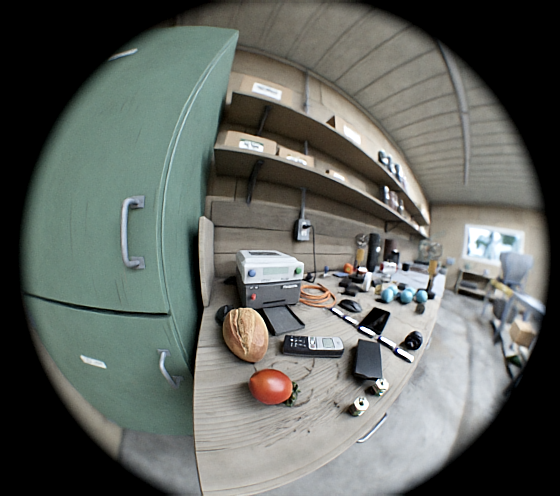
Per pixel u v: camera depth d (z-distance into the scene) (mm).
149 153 130
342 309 452
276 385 129
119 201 123
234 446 60
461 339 694
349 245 1088
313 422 103
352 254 1131
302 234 806
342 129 621
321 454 54
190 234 386
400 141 1288
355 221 1111
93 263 106
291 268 434
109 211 115
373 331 306
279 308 428
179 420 206
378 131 1158
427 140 965
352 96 838
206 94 181
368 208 1018
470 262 1800
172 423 190
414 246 2151
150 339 177
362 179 1086
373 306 463
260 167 515
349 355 237
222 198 646
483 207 1229
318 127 579
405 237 1818
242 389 154
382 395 124
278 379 138
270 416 113
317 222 903
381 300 512
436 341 881
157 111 105
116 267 136
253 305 400
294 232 841
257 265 387
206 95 185
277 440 77
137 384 148
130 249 149
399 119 897
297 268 437
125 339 146
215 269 675
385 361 199
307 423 102
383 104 786
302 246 883
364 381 164
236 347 210
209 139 400
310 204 881
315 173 567
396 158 1433
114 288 136
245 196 696
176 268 263
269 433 86
